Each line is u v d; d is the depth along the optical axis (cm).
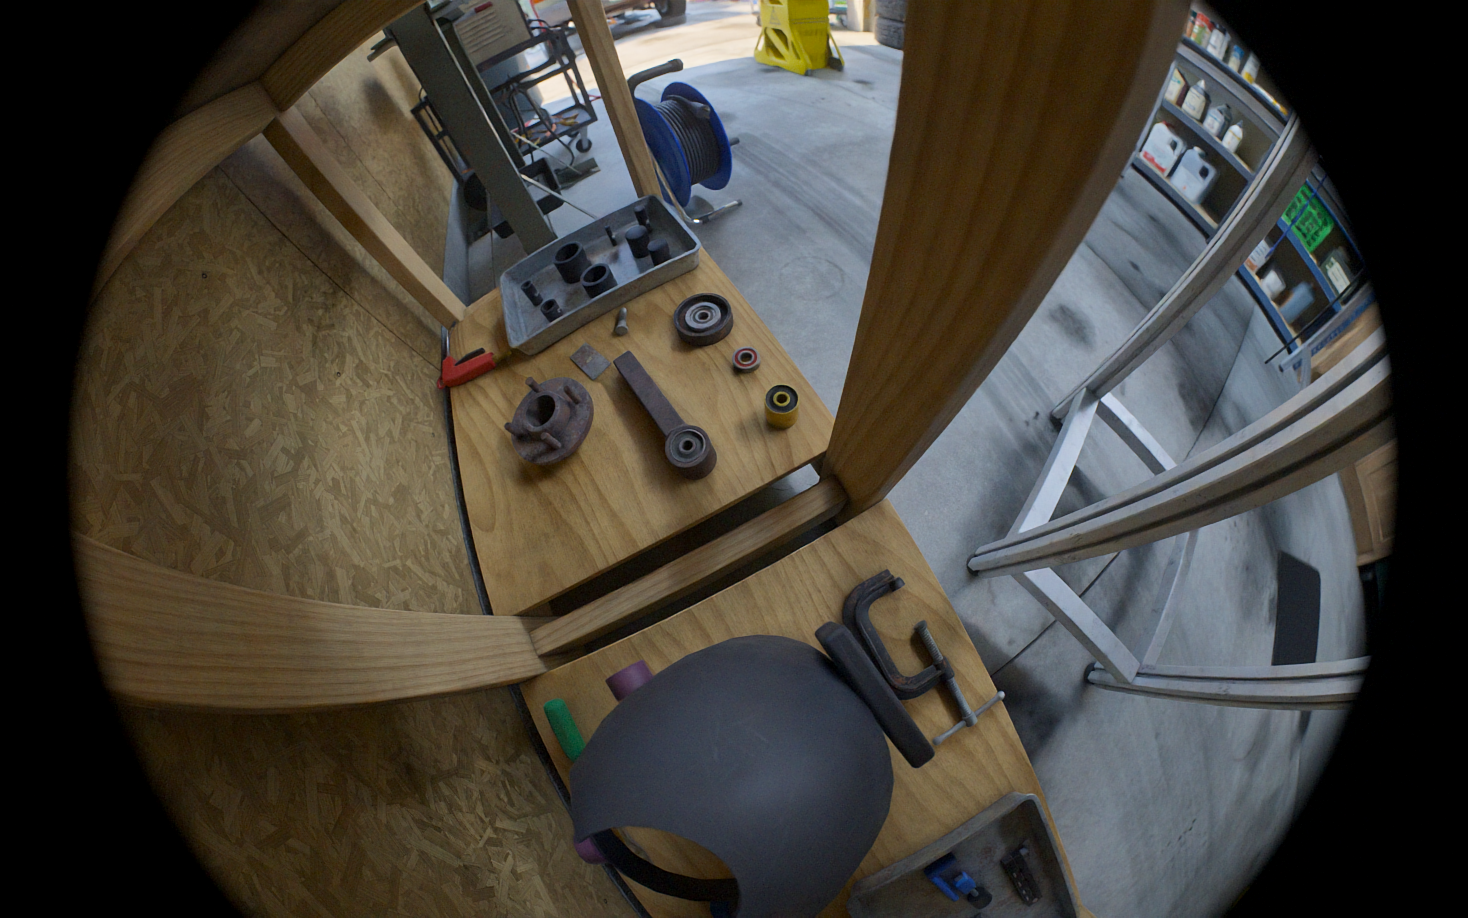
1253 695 11.4
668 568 49.2
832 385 71.7
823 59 132.9
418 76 33.1
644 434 54.0
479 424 59.2
